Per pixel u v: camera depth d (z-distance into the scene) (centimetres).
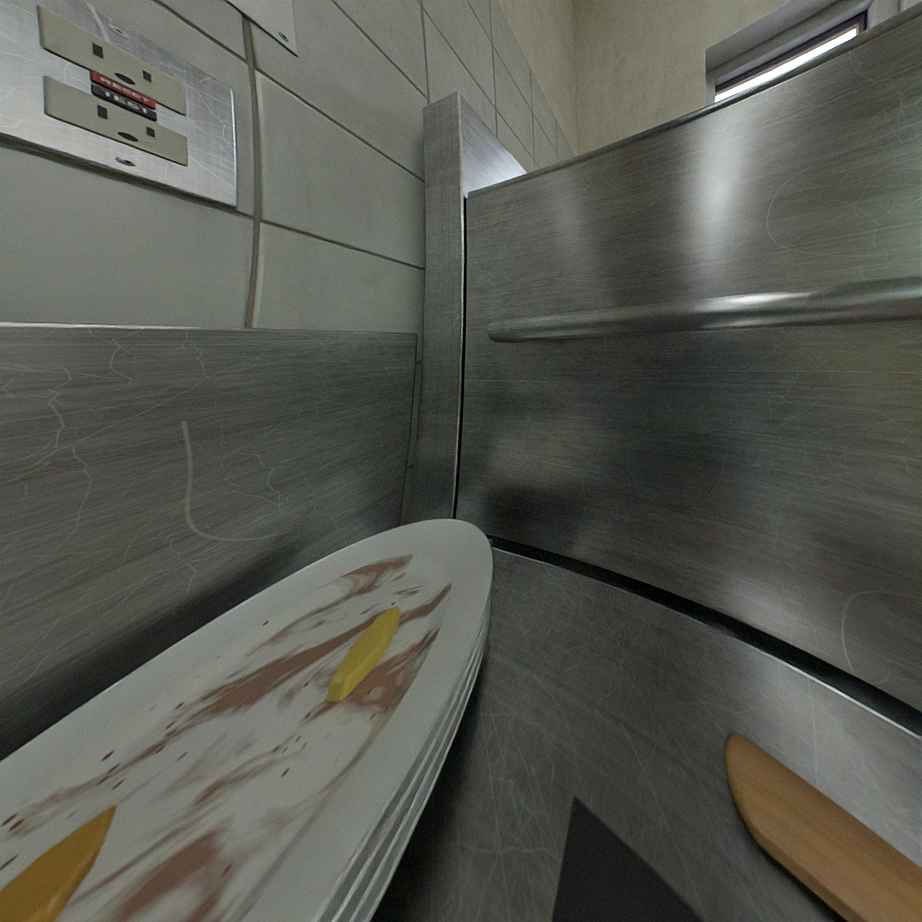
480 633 17.2
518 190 32.0
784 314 15.2
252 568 23.5
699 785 14.7
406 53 41.1
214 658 19.0
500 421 29.8
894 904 12.8
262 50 28.0
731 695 17.2
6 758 16.9
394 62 39.1
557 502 26.2
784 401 20.0
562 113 98.0
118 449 19.4
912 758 16.3
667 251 24.4
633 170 26.5
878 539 18.0
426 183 38.0
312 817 13.1
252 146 26.2
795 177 21.2
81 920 13.1
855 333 19.0
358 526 29.0
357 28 35.7
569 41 112.1
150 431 20.0
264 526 23.8
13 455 17.6
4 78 19.5
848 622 18.3
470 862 13.6
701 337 22.6
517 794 14.7
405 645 17.8
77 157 20.3
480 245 33.6
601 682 17.6
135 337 19.8
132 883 13.4
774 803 14.0
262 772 14.7
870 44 20.7
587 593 22.5
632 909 12.7
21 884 13.6
